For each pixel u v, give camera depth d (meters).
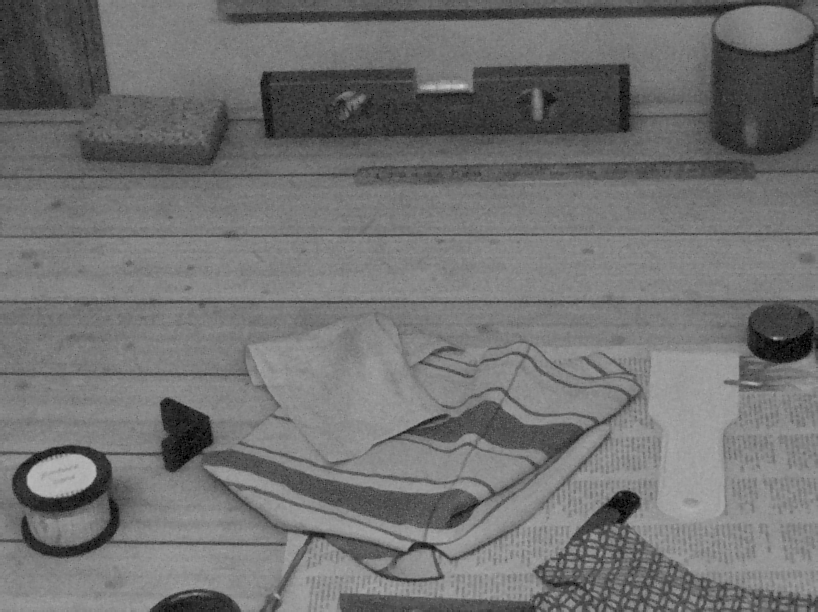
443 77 1.830
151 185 1.731
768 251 1.595
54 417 1.480
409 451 1.398
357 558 1.329
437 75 1.830
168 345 1.543
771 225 1.624
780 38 1.733
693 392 1.455
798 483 1.371
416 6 1.767
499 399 1.420
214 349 1.536
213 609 1.184
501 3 1.759
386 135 1.770
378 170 1.726
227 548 1.354
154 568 1.343
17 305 1.599
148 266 1.632
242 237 1.657
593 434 1.409
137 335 1.556
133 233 1.672
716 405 1.441
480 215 1.662
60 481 1.356
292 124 1.771
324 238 1.649
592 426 1.424
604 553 1.314
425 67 1.827
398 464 1.390
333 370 1.489
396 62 1.826
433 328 1.540
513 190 1.689
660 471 1.384
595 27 1.791
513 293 1.570
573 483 1.385
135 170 1.752
